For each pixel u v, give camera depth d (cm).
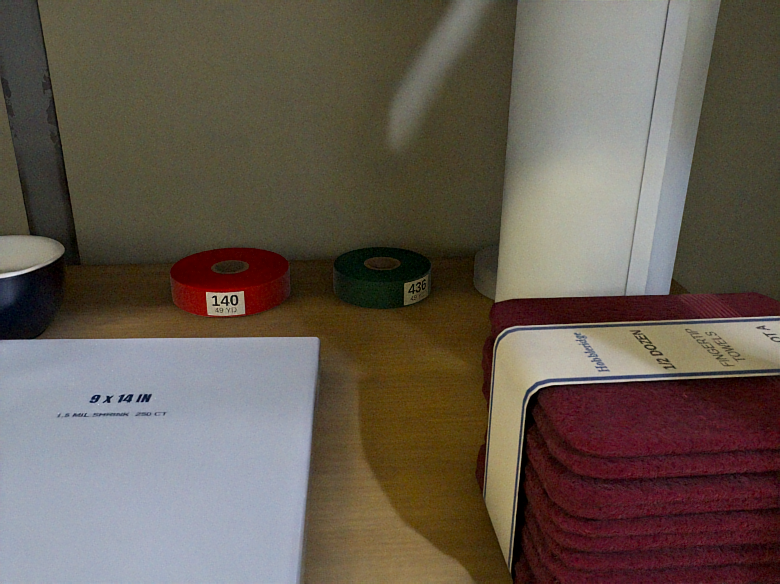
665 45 40.1
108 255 78.8
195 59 72.1
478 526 39.0
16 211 76.2
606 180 43.0
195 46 71.6
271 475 38.9
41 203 75.8
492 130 77.2
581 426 28.7
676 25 39.8
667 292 48.2
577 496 28.3
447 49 73.7
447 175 78.6
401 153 77.3
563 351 33.6
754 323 36.4
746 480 28.9
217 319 61.3
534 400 32.1
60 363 49.7
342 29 72.1
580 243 44.7
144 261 79.4
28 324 55.6
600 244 44.5
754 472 29.3
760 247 85.0
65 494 37.5
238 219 78.5
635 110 41.4
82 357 50.4
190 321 60.9
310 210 78.8
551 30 41.7
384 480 42.3
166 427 42.9
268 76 73.2
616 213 43.7
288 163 76.7
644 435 28.4
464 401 50.1
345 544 37.7
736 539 29.9
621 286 45.5
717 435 28.6
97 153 74.7
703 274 85.7
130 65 71.8
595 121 41.9
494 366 36.3
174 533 35.0
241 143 75.5
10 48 70.1
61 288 57.2
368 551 37.2
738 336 35.1
